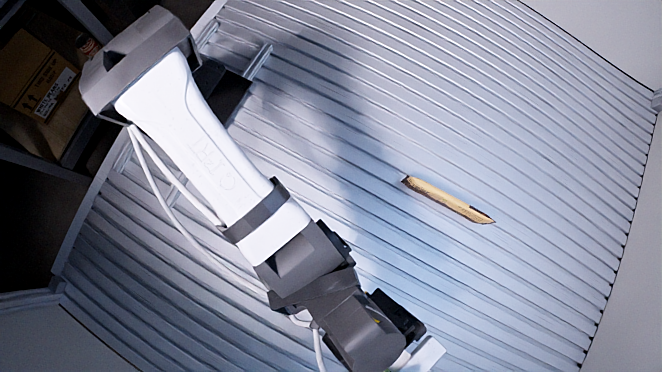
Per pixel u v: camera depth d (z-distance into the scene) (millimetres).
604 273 628
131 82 219
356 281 313
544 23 727
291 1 720
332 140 668
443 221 645
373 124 674
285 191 286
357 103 681
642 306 527
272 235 287
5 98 938
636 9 575
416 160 665
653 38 604
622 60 687
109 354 579
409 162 663
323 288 309
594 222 647
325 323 311
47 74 1041
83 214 645
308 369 601
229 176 264
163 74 229
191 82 241
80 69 1217
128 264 628
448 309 619
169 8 1534
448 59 700
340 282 313
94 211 644
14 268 1321
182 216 644
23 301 500
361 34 707
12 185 1385
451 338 622
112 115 282
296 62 694
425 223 648
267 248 288
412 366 335
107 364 544
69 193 1381
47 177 1393
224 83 658
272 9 717
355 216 646
